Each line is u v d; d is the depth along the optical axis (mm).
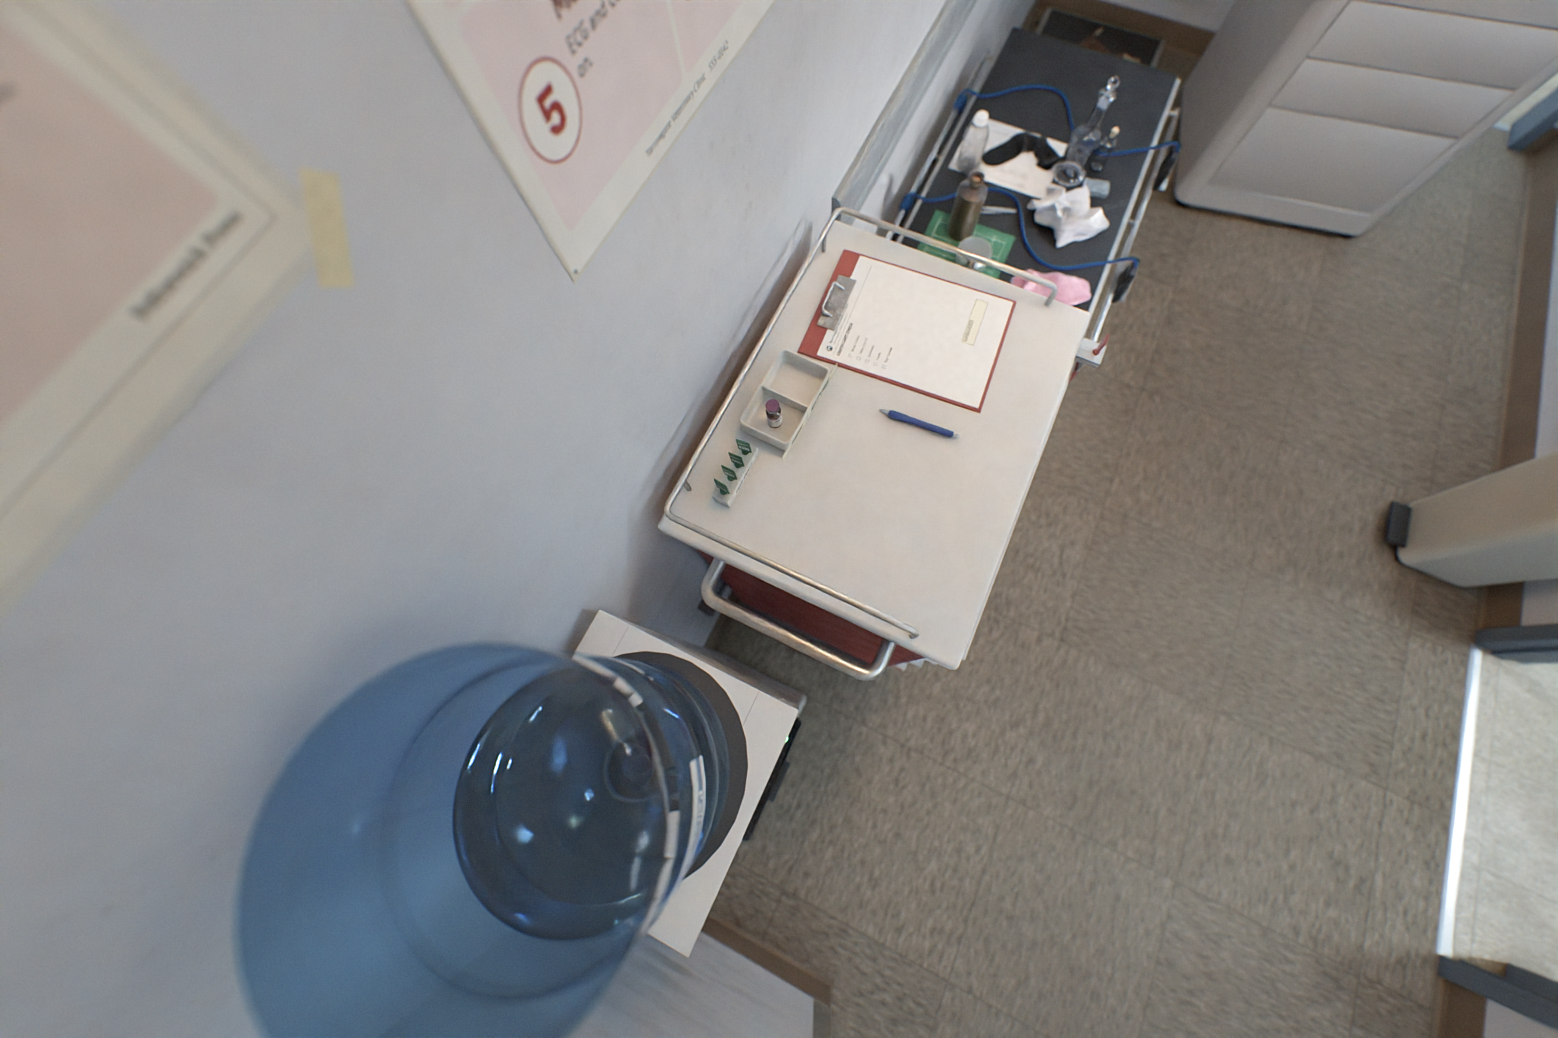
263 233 272
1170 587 1716
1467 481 1805
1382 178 1872
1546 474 1398
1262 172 1954
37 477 235
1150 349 1972
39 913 305
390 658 471
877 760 1579
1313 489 1805
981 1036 1385
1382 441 1852
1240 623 1680
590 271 503
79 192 215
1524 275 2018
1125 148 1441
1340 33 1561
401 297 351
